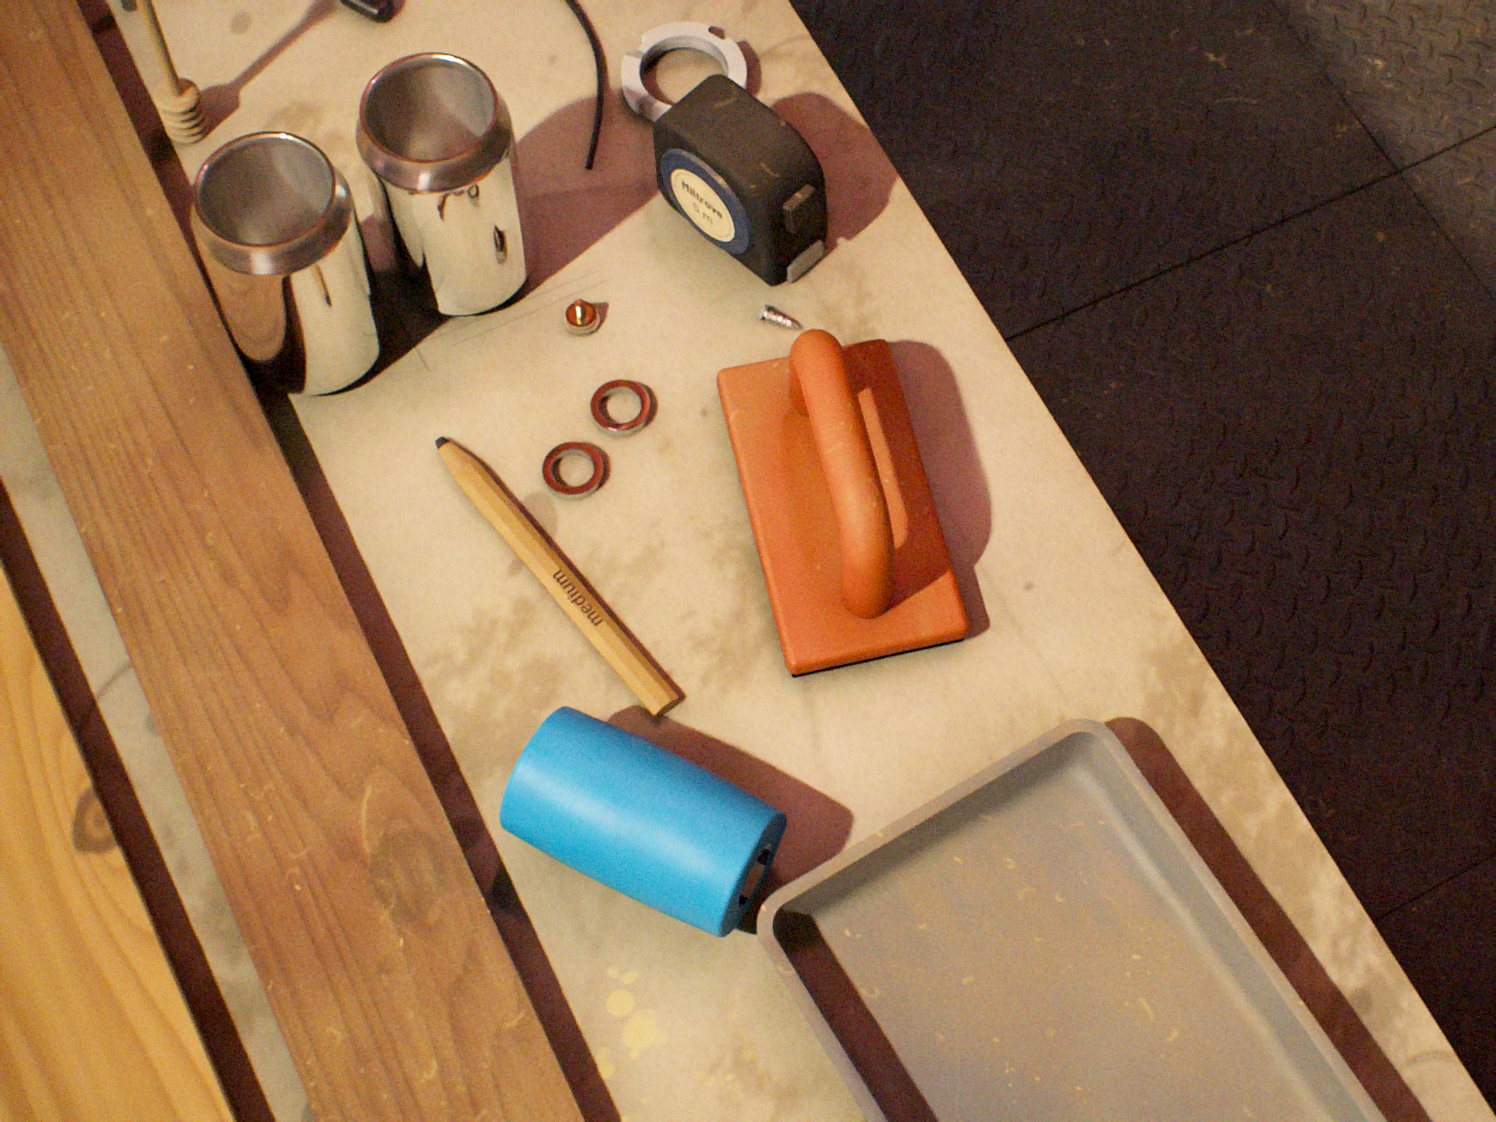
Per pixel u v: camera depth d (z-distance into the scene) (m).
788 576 1.002
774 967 0.914
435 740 0.975
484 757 0.973
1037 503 1.046
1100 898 0.961
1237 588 2.005
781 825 0.936
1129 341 2.112
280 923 0.916
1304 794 1.922
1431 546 2.037
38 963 0.902
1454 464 2.076
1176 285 2.144
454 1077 0.893
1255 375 2.105
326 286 0.976
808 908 0.939
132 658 0.963
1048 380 2.088
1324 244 2.176
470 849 0.955
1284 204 2.194
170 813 0.953
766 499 1.019
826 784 0.978
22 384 1.018
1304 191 2.202
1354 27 2.297
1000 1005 0.938
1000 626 1.017
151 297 1.042
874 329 1.082
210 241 0.954
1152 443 2.065
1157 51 2.267
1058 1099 0.922
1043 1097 0.922
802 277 1.093
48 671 0.960
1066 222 2.168
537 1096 0.892
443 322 1.068
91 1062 0.887
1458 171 2.225
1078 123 2.221
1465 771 1.941
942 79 2.234
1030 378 2.087
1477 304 2.157
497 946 0.918
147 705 0.974
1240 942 0.930
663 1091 0.915
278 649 0.969
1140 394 2.088
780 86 1.143
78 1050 0.888
